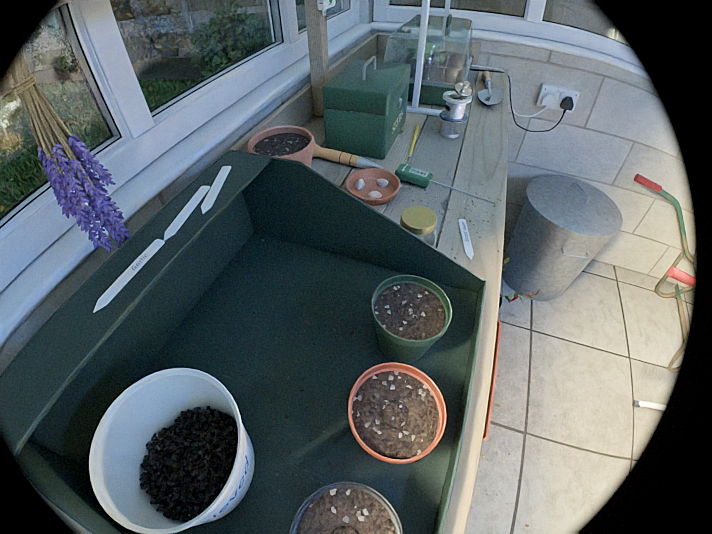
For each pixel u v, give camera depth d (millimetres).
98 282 307
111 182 336
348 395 381
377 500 248
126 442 296
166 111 582
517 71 1169
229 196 389
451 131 773
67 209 315
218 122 669
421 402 300
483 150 746
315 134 842
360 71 727
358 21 1263
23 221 391
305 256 539
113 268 319
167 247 335
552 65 1097
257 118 756
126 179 529
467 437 344
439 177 679
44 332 269
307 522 240
